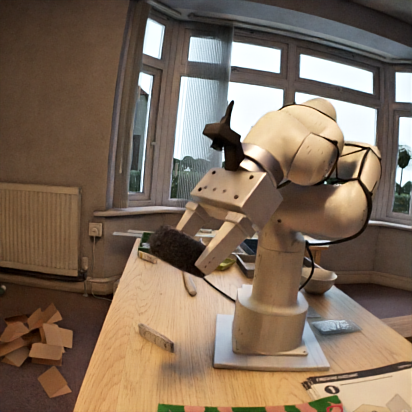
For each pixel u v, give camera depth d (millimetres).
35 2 1913
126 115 2176
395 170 2904
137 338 542
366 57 2819
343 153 612
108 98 2088
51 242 2052
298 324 510
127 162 2237
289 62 2731
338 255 2866
